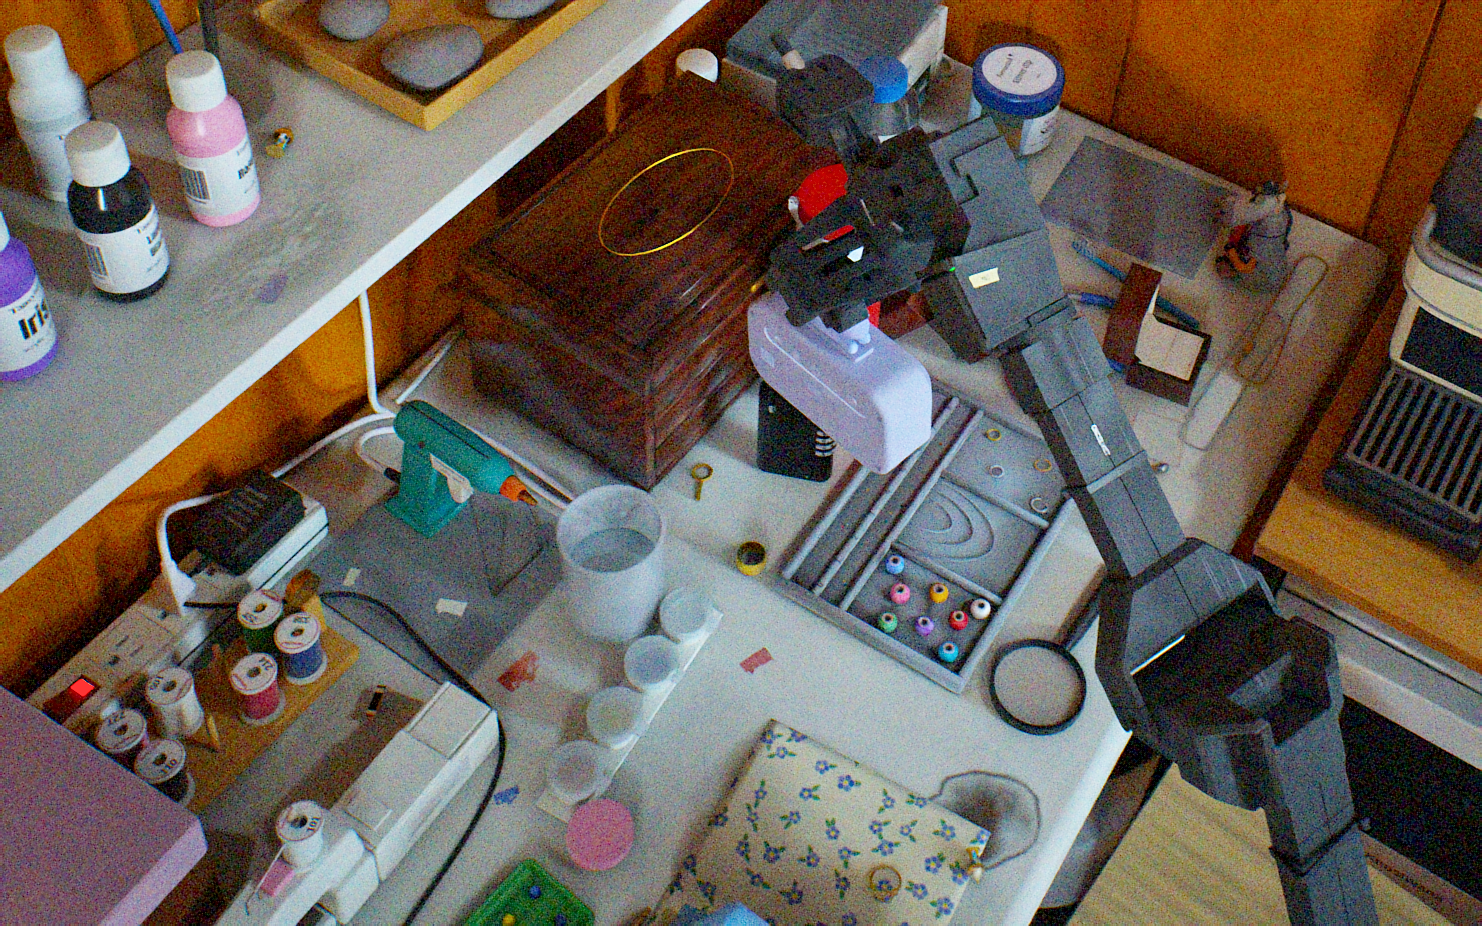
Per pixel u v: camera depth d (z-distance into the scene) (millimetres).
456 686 1192
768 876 1150
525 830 1162
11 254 857
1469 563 1295
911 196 981
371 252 969
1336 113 1577
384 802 1129
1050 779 1212
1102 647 951
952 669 1260
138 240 909
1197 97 1648
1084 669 1274
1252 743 907
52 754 1051
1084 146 1678
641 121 1433
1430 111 1525
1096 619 1304
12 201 980
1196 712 909
